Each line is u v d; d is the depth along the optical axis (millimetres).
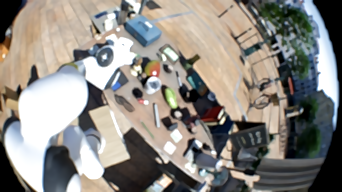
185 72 909
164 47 862
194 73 919
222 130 761
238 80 2725
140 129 648
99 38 655
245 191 1201
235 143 1716
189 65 846
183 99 826
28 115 52
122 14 749
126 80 681
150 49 819
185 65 871
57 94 111
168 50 882
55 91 108
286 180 249
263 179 478
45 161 54
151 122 689
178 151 713
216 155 851
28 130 51
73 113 152
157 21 1938
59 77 127
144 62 771
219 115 692
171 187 1116
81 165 216
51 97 97
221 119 718
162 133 701
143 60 771
